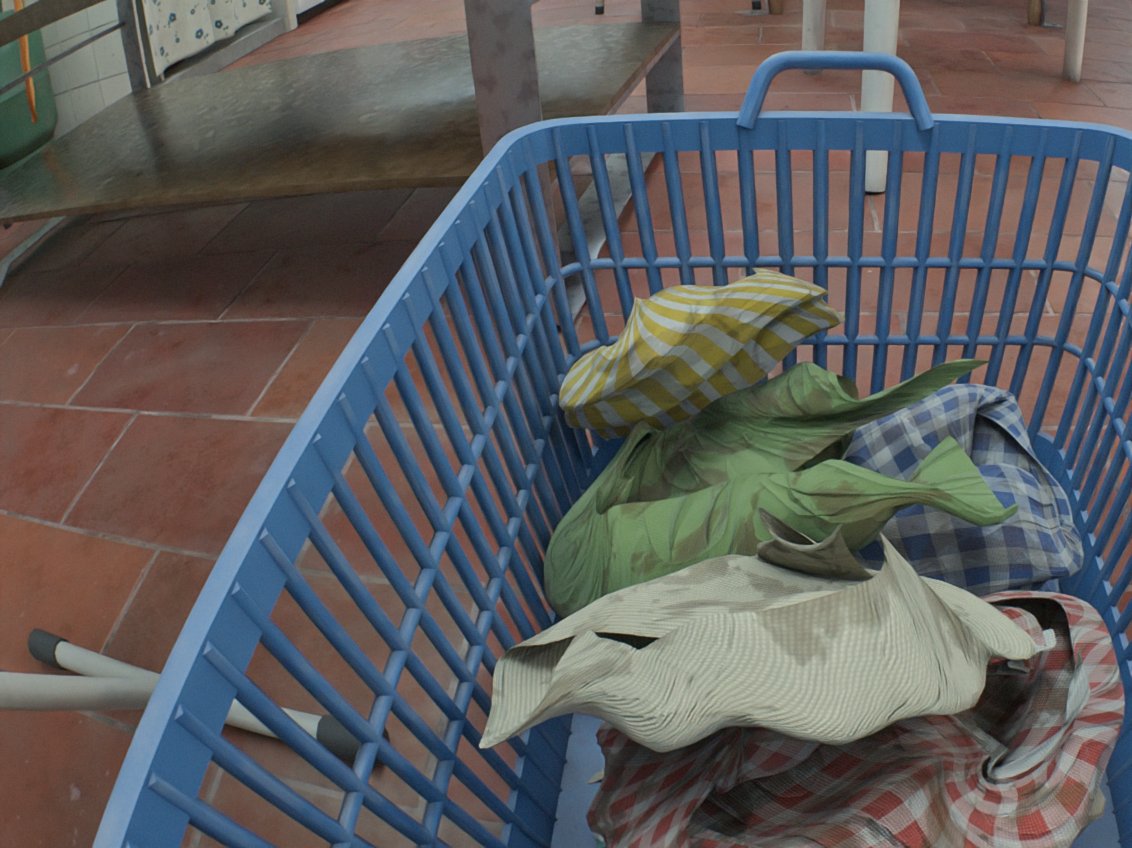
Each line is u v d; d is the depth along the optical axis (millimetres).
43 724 384
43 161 995
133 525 567
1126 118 1337
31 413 690
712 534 390
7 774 337
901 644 248
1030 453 469
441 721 453
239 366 764
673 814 263
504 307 443
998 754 282
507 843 339
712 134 503
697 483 469
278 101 1014
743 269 897
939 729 293
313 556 558
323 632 247
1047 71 1558
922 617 258
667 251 931
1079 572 504
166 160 863
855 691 232
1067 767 264
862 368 747
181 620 492
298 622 505
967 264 535
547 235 516
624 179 1025
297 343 799
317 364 764
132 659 454
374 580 545
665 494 476
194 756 167
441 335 371
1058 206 516
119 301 896
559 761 422
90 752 379
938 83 1455
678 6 1180
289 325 827
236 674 193
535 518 457
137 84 1295
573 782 418
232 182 761
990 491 378
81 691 323
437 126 838
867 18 972
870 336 562
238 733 422
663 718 217
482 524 594
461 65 1052
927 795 252
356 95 982
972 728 302
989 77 1500
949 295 544
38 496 582
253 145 858
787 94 1392
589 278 544
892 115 498
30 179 922
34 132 1445
